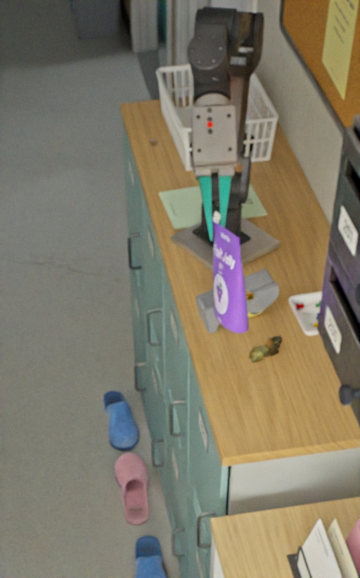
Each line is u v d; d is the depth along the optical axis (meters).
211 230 1.488
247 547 1.593
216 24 1.423
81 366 3.224
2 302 3.468
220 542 1.602
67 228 3.767
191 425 1.948
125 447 2.942
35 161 4.109
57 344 3.304
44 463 2.933
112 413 2.977
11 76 4.639
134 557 2.684
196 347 1.793
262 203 2.106
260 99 2.239
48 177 4.021
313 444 1.618
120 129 4.268
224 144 1.477
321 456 1.648
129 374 3.190
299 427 1.646
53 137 4.240
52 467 2.921
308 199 2.111
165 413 2.397
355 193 1.085
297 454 1.625
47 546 2.720
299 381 1.723
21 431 3.028
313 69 1.974
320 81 1.940
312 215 2.070
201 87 1.484
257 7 2.392
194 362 1.767
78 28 4.836
